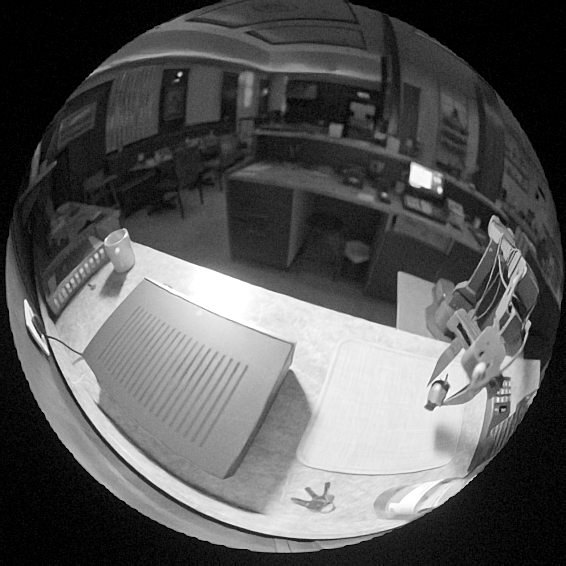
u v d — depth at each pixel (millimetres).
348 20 1137
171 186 2290
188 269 505
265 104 5808
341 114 5330
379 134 2247
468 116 2731
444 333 571
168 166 3074
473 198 1289
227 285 475
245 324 308
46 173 244
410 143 2076
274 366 264
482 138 1789
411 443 216
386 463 196
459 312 211
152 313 306
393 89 1638
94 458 52
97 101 1066
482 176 2212
